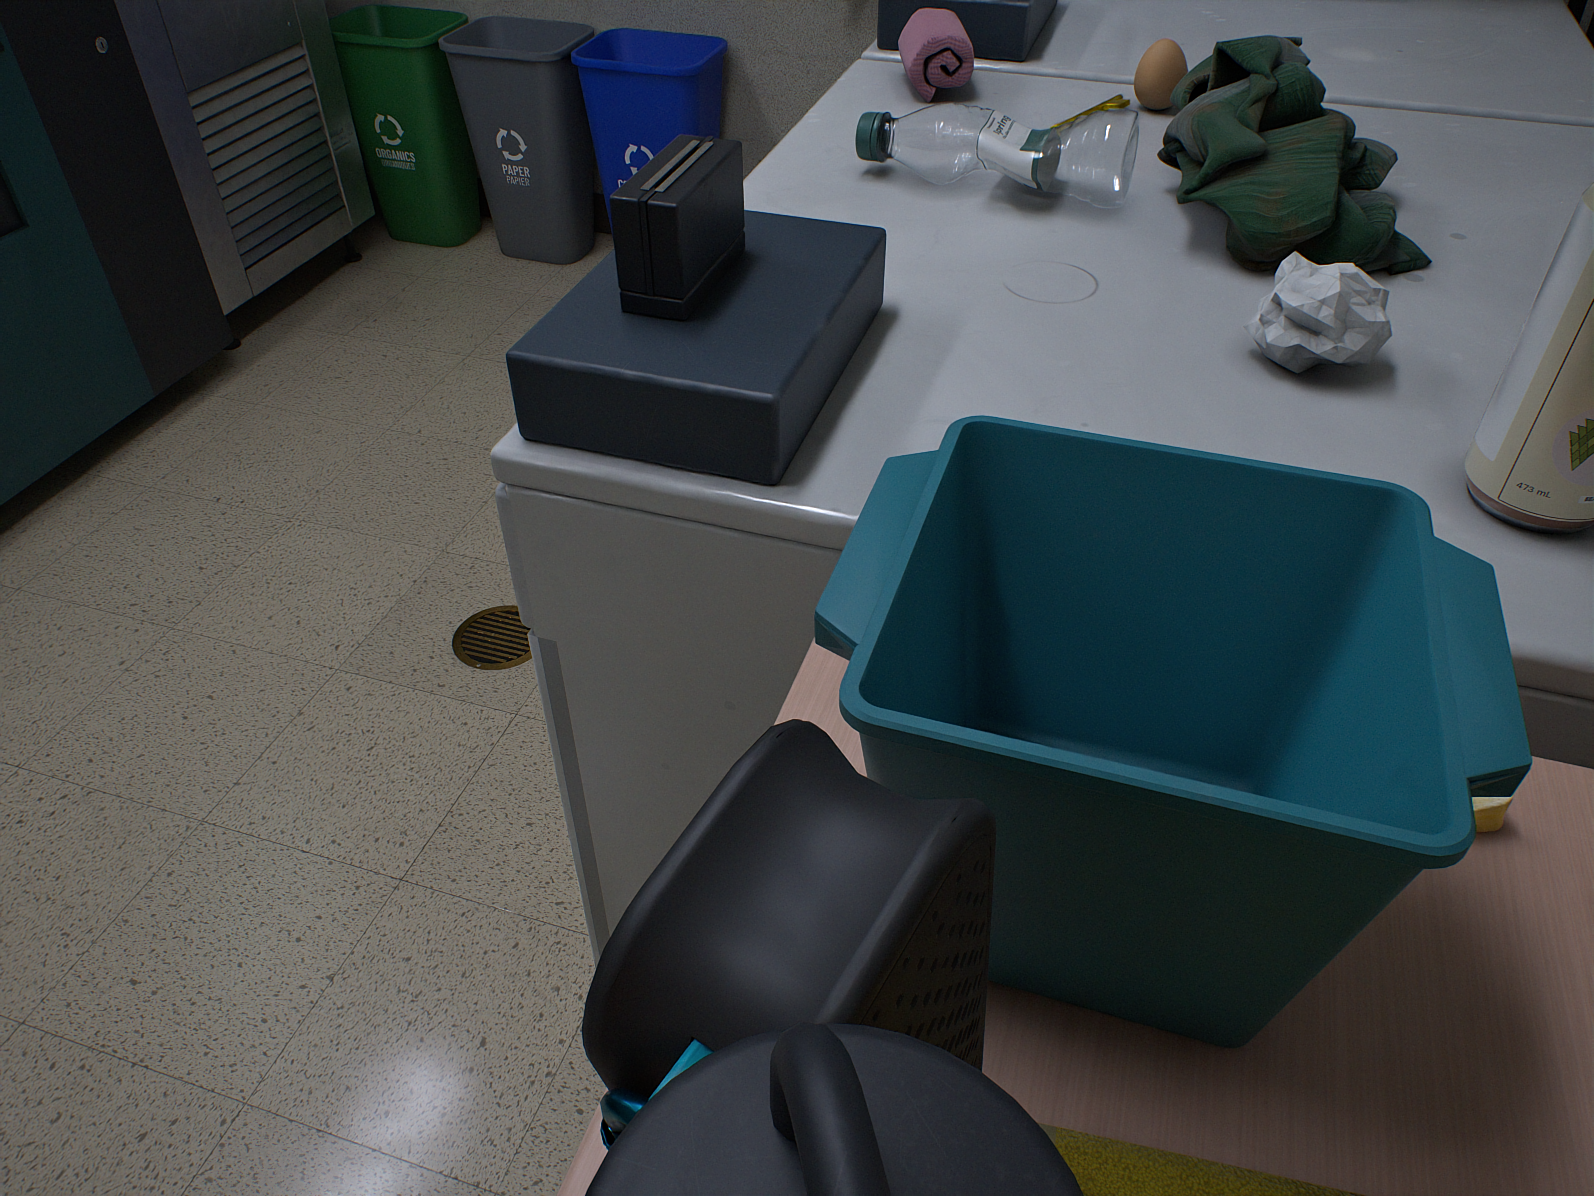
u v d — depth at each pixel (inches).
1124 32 44.87
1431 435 23.48
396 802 62.62
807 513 21.69
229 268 95.63
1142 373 25.37
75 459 87.48
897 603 13.08
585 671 26.53
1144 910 12.70
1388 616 13.88
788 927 7.89
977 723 18.34
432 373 97.01
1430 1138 13.63
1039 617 17.07
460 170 112.19
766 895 8.06
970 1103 5.20
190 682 69.56
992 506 16.36
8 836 61.00
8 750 65.53
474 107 103.78
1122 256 29.83
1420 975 15.22
